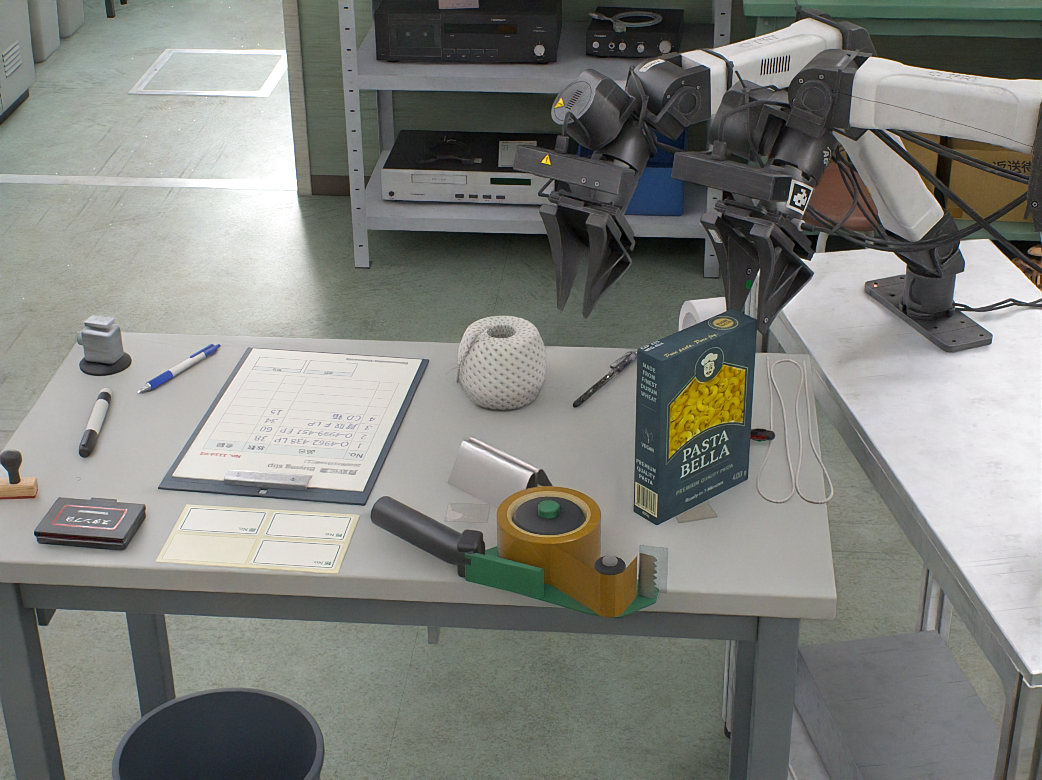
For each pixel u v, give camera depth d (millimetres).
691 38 4304
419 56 4139
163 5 6328
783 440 1922
